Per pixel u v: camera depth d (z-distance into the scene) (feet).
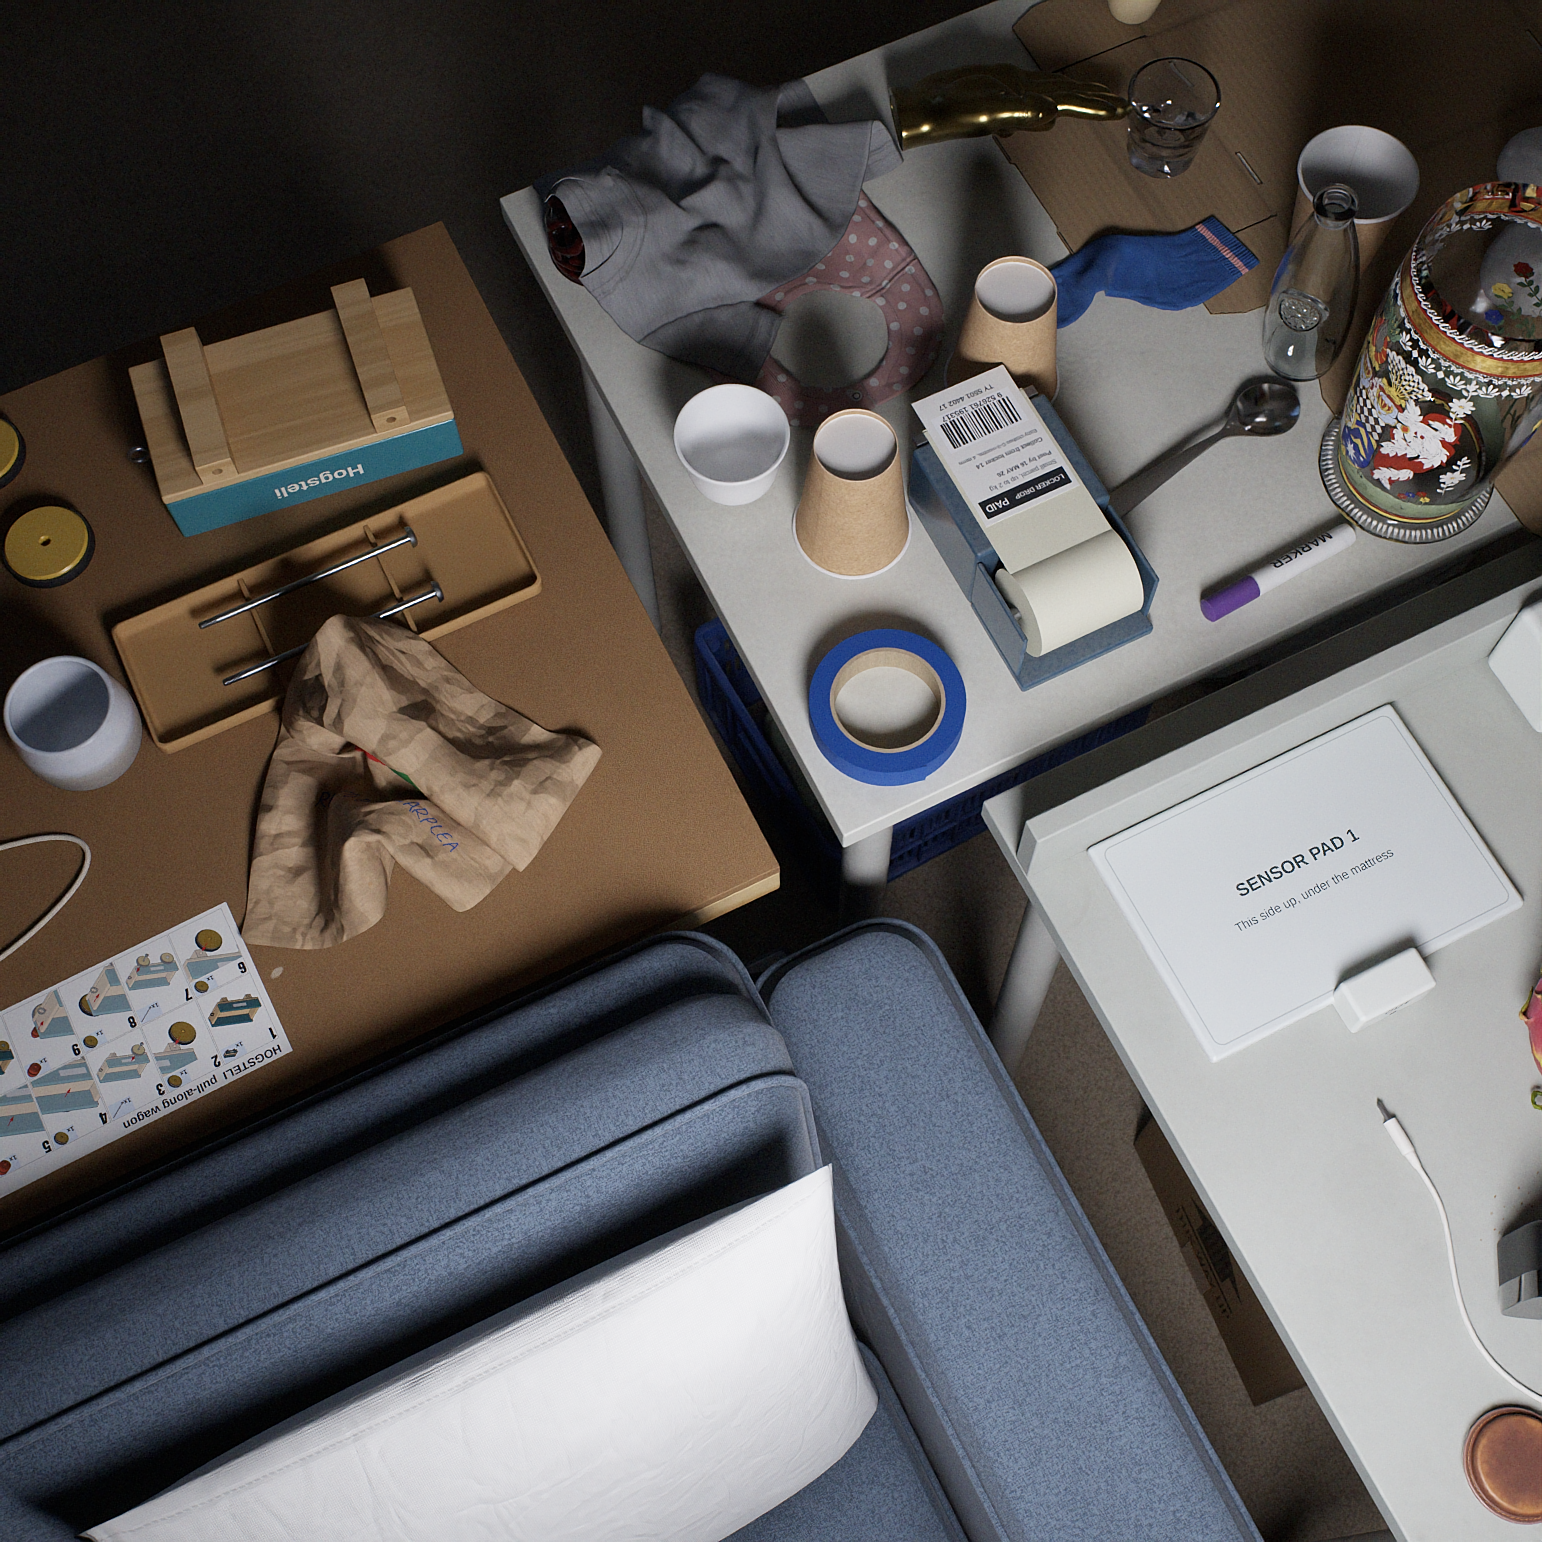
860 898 5.505
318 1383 3.907
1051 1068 6.891
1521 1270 4.031
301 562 4.926
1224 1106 4.379
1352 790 4.631
